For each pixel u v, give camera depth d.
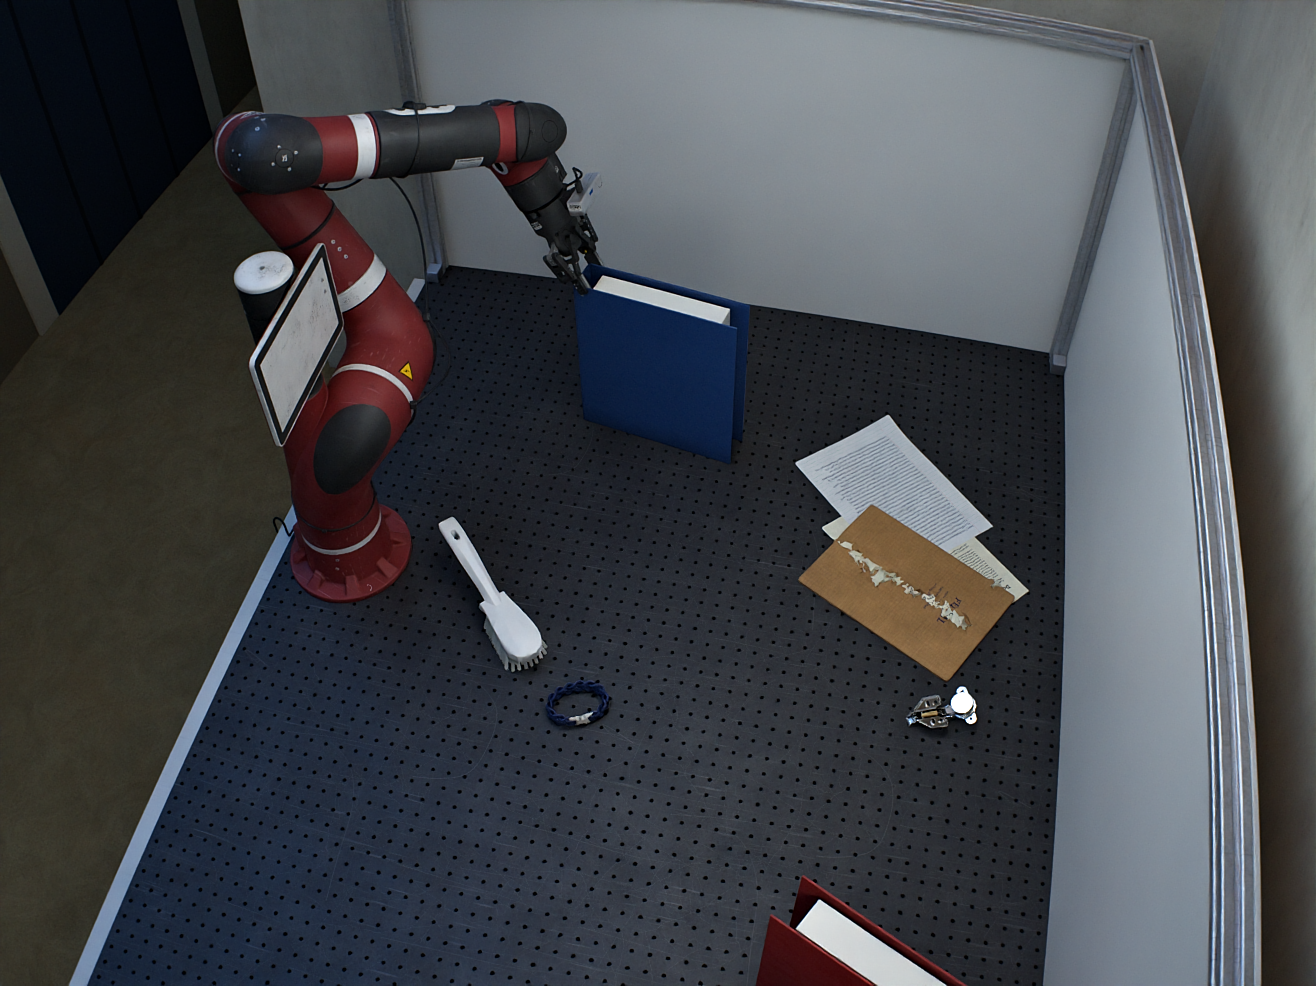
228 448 3.217
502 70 2.069
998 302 2.213
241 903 1.586
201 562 2.962
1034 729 1.750
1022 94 1.868
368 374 1.708
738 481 2.073
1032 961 1.516
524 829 1.666
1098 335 1.934
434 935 1.562
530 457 2.116
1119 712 1.414
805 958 1.277
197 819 1.671
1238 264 1.692
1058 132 1.904
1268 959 1.057
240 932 1.558
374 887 1.610
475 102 2.136
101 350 3.503
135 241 3.856
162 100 3.886
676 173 2.165
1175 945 1.013
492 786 1.710
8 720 2.657
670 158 2.142
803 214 2.170
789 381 2.227
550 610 1.907
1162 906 1.081
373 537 1.905
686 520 2.020
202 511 3.072
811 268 2.262
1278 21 1.566
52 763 2.584
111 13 3.472
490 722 1.778
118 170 3.744
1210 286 1.853
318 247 1.622
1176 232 1.403
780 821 1.668
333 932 1.562
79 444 3.244
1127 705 1.382
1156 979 1.042
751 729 1.765
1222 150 1.866
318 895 1.597
